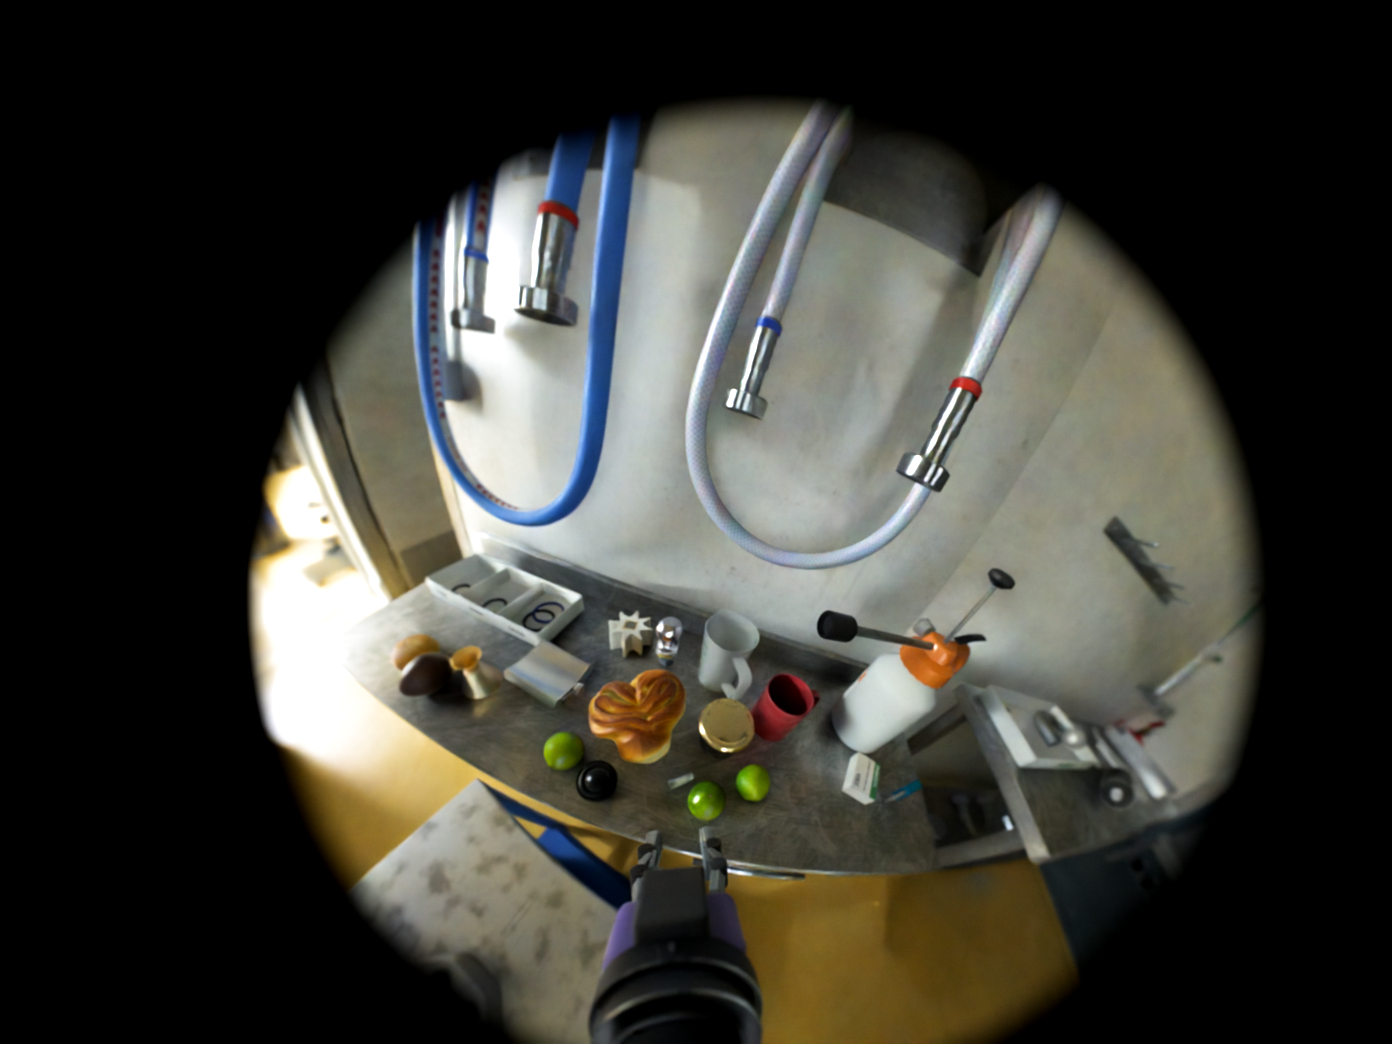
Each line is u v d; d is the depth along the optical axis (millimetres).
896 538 436
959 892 732
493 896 184
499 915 171
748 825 284
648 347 301
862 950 544
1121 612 427
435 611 329
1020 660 563
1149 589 374
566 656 361
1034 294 180
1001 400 277
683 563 520
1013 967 454
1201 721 429
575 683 340
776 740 396
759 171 150
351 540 634
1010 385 261
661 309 268
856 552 376
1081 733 428
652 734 309
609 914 228
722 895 96
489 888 189
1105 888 688
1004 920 620
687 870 95
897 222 169
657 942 59
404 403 602
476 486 351
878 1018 365
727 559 504
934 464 231
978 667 593
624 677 402
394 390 538
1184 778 420
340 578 766
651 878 87
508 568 445
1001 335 157
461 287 179
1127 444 245
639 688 348
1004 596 465
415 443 726
